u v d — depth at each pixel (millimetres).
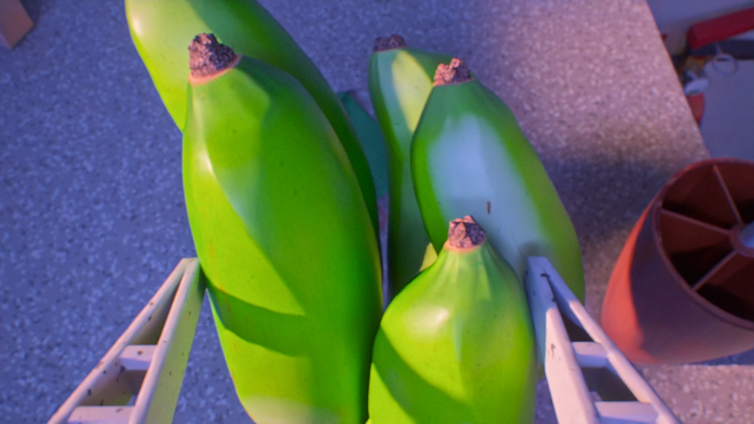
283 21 468
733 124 935
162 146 415
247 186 124
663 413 108
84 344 354
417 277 138
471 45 460
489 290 126
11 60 447
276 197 126
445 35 464
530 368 137
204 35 128
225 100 126
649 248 261
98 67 445
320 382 151
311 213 130
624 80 447
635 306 287
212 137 125
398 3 478
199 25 157
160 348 120
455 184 149
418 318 130
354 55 454
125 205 395
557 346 122
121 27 462
